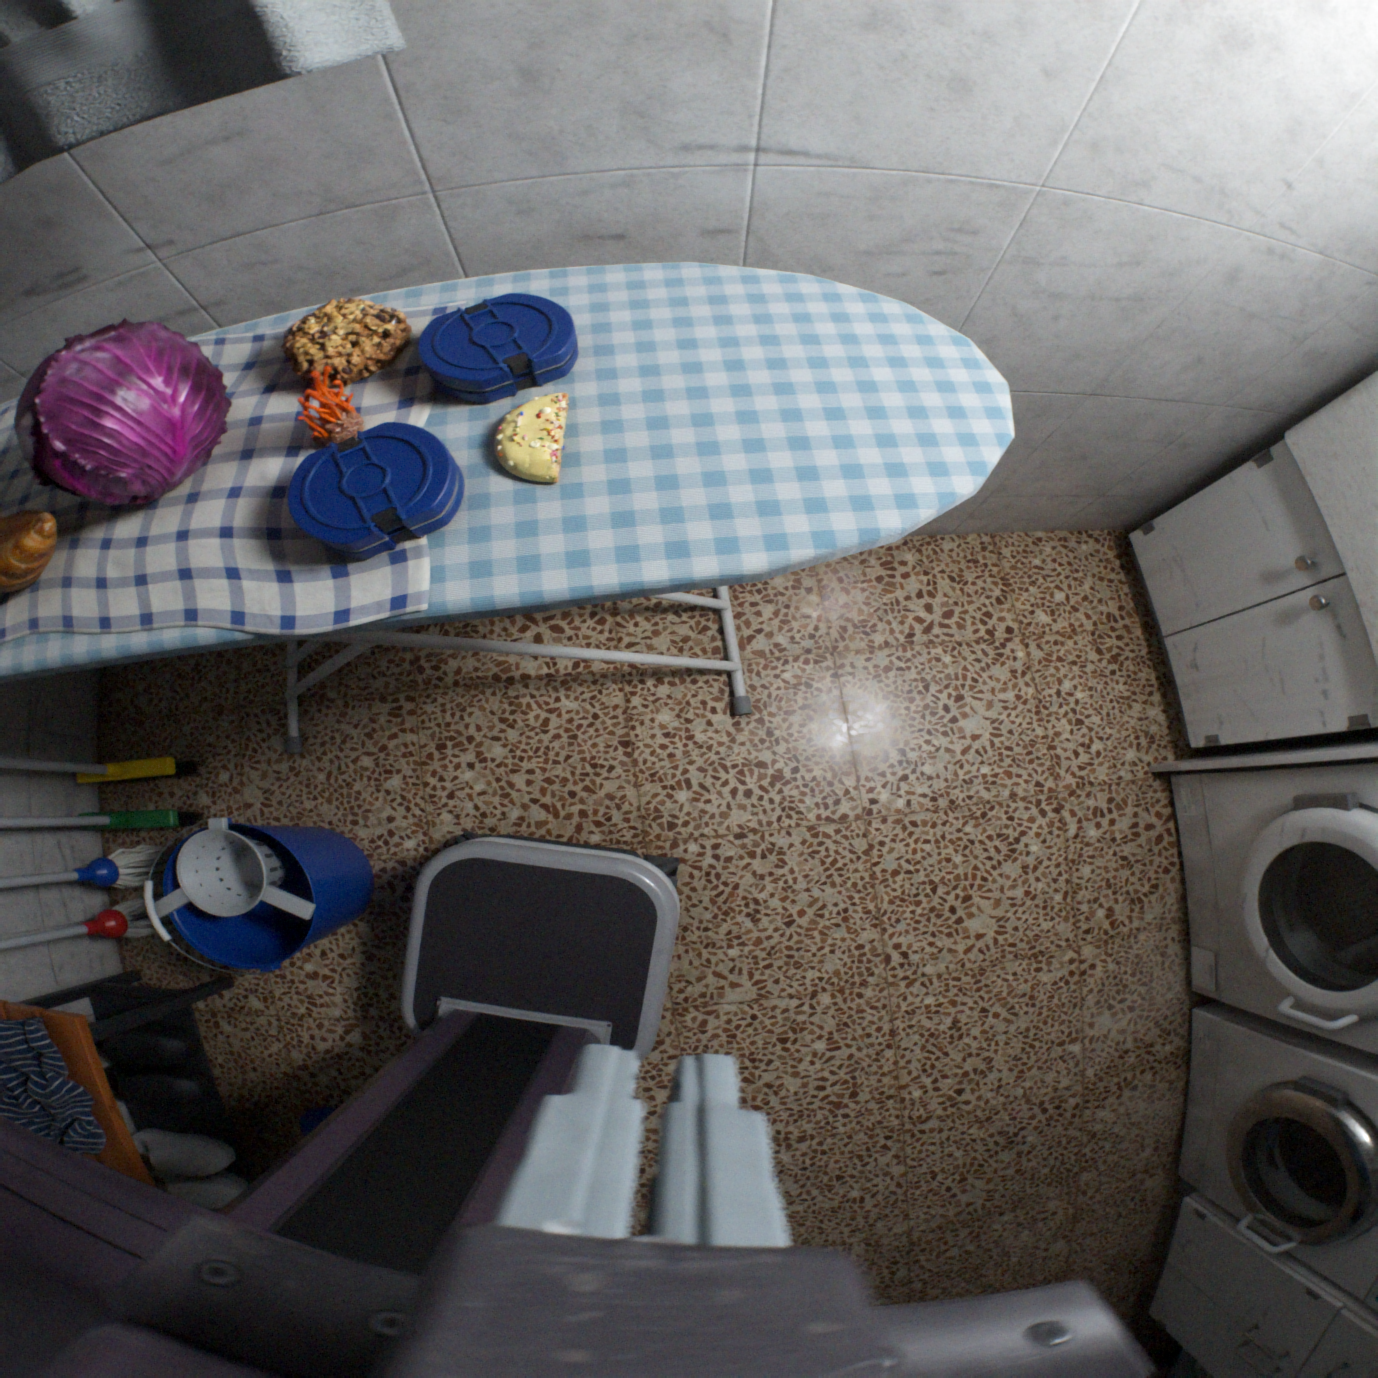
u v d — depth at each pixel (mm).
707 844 1225
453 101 298
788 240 501
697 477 423
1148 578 1260
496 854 976
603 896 965
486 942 945
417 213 414
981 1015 1158
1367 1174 508
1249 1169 794
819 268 544
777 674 1296
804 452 430
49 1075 617
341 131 303
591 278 464
